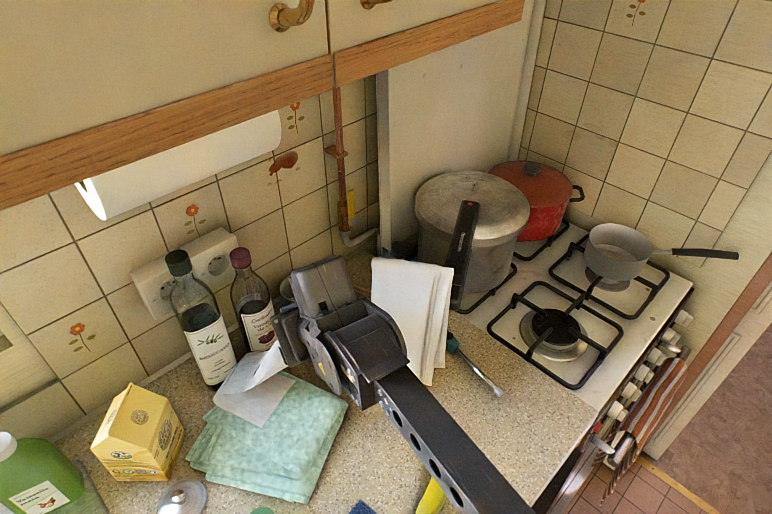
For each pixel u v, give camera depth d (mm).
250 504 709
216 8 332
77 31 282
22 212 590
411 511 704
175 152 523
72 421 791
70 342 720
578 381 922
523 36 1117
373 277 785
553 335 973
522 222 946
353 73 444
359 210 1070
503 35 1059
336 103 821
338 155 883
